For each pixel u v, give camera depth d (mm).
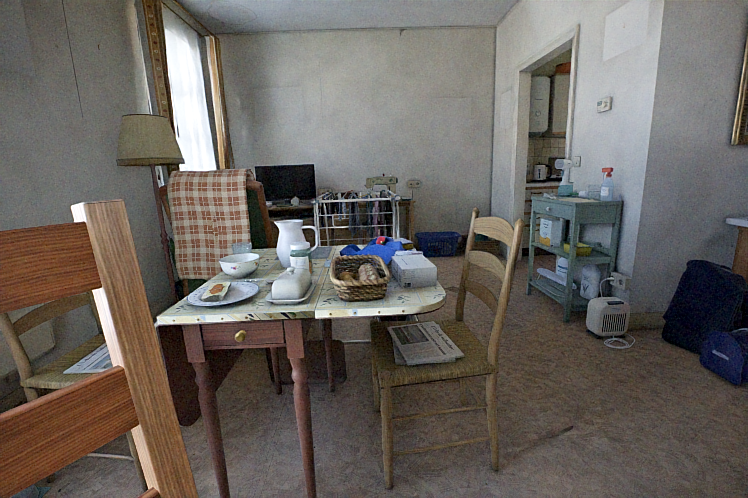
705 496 1097
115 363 436
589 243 2578
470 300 2905
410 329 1400
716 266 1983
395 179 4200
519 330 2334
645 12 1984
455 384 1773
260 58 4170
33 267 353
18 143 1709
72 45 2060
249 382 1854
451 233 4639
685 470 1200
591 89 2510
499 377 1817
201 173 1675
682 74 1941
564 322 2420
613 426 1432
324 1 3431
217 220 1681
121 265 419
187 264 1720
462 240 4622
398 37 4167
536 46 3258
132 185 2599
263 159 4432
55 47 1939
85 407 388
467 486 1191
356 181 4530
